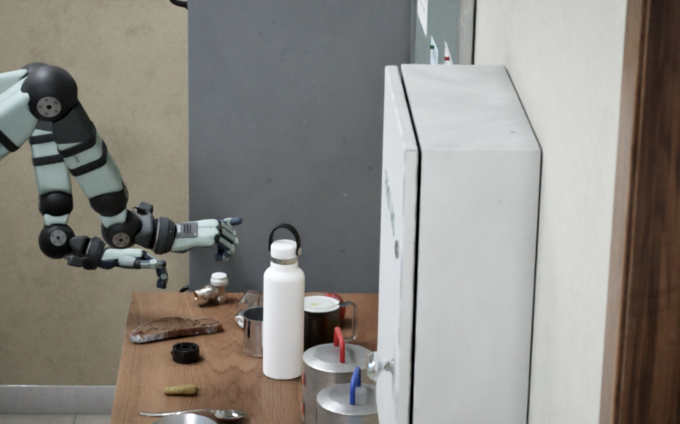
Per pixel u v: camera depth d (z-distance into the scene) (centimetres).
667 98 164.3
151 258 386.5
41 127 383.3
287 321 364.3
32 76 330.6
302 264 421.8
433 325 228.4
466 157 222.1
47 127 383.6
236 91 409.2
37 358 525.7
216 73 407.9
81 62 500.6
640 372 172.1
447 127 229.6
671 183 166.7
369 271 422.8
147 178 511.0
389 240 245.0
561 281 208.2
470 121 232.0
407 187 223.1
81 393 528.7
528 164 222.6
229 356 377.8
